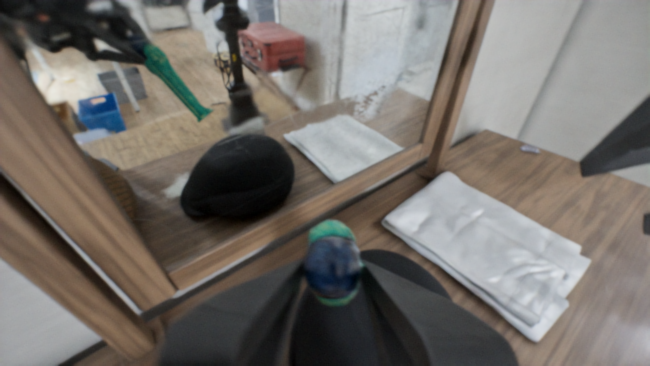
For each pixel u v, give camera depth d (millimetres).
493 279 456
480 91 781
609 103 952
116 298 326
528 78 954
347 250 108
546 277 442
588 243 516
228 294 87
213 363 62
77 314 289
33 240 232
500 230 538
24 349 357
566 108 1053
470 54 504
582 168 125
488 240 505
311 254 109
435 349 61
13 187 225
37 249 237
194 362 63
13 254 228
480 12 464
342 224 138
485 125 930
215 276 503
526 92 1011
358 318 304
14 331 338
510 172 699
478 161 743
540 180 669
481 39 498
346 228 137
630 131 115
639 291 439
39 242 235
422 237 530
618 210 580
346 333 298
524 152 769
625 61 885
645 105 116
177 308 446
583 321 406
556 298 425
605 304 425
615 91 929
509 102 958
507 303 413
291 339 344
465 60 514
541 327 398
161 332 402
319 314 324
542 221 564
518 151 774
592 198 612
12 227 219
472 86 737
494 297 425
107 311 309
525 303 422
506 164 727
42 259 243
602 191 629
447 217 563
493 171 705
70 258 263
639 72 870
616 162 122
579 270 468
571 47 975
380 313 111
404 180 689
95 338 414
